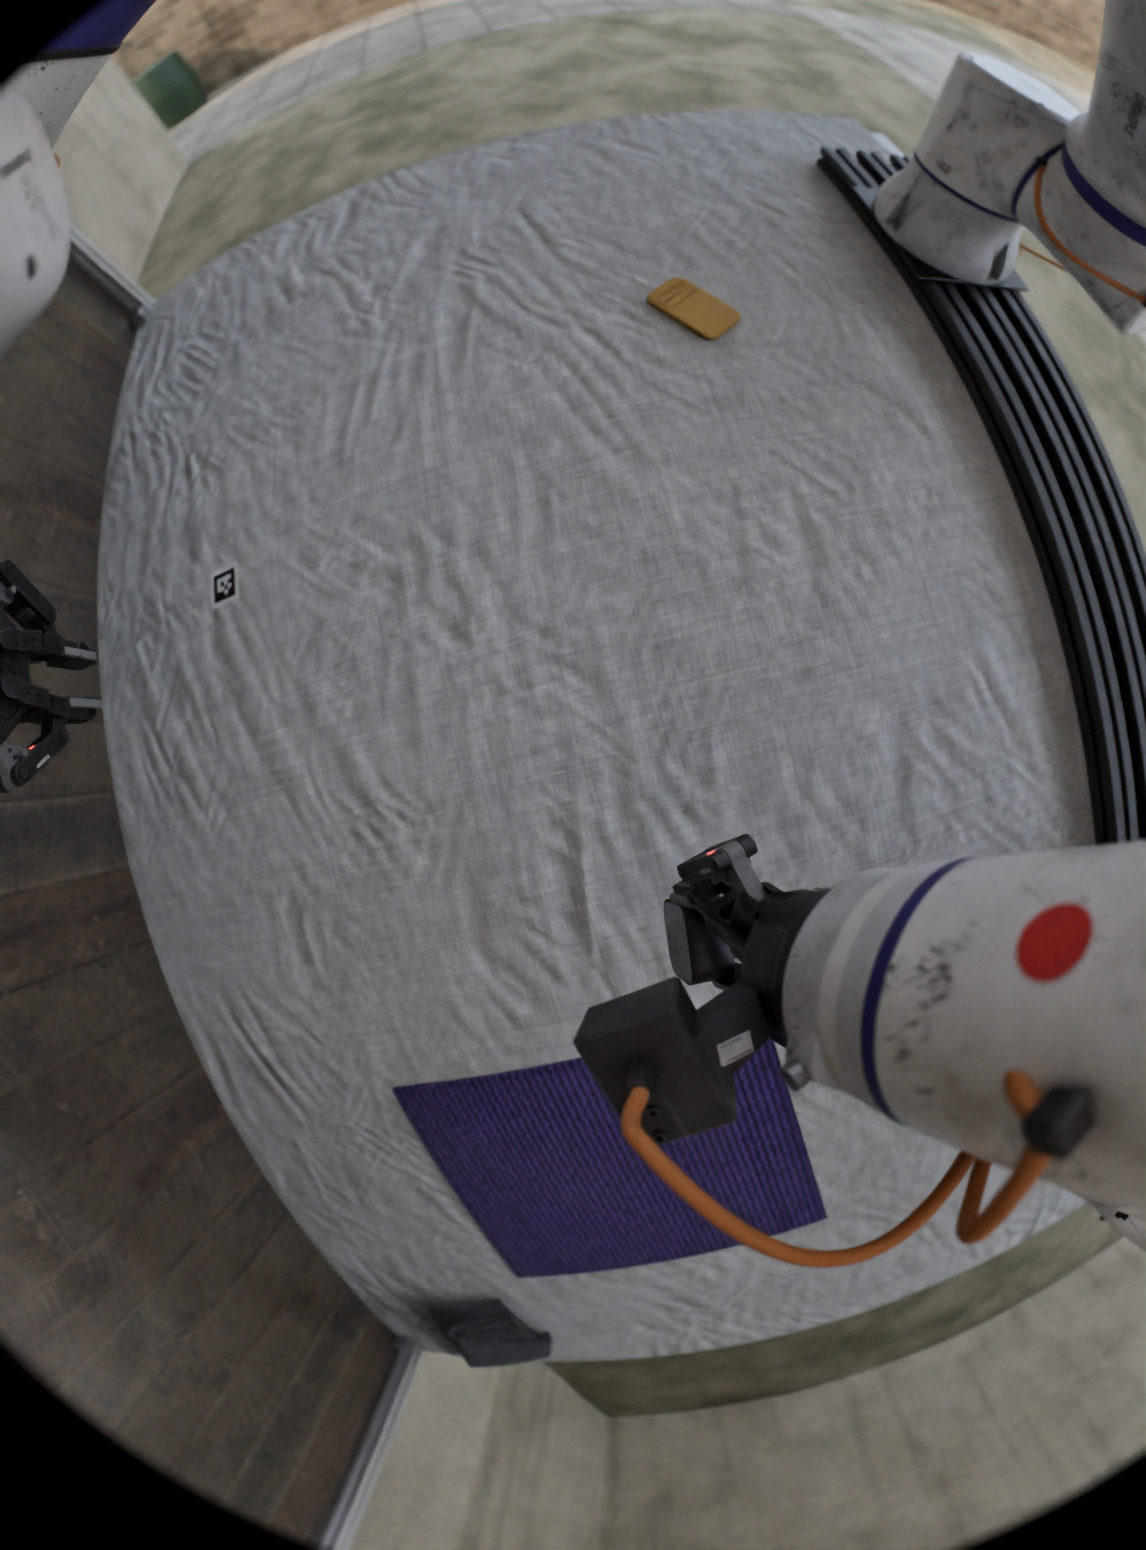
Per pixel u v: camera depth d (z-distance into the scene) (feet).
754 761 1.609
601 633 1.625
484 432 1.652
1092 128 0.449
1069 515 1.494
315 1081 1.580
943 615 1.618
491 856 1.606
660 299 1.636
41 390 1.130
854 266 1.670
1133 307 0.890
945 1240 1.521
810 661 1.617
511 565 1.635
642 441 1.645
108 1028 1.185
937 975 0.405
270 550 1.647
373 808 1.614
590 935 1.595
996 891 0.417
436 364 1.665
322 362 1.674
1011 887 0.406
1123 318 0.966
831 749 1.608
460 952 1.596
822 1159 1.555
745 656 1.619
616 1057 0.656
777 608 1.623
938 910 0.459
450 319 1.673
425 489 1.647
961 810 1.597
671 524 1.635
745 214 1.684
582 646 1.624
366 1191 1.559
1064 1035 0.265
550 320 1.667
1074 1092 0.228
